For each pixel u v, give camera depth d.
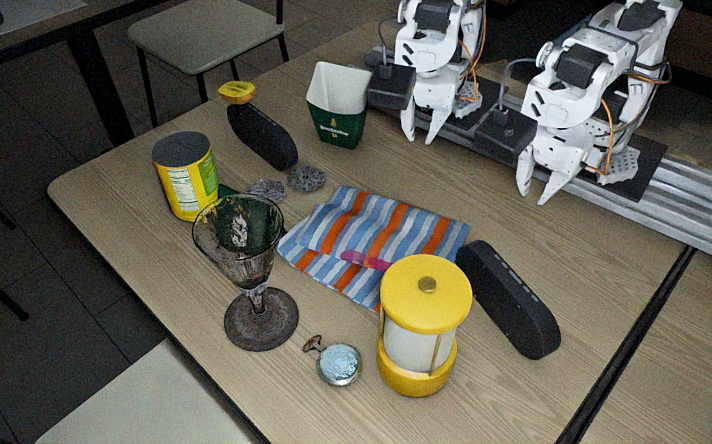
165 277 0.649
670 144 2.015
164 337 1.436
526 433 0.513
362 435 0.513
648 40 0.488
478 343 0.583
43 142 2.040
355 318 0.606
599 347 0.578
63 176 0.780
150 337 1.436
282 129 0.746
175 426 0.813
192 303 0.622
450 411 0.529
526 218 0.716
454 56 0.710
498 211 0.725
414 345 0.478
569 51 0.449
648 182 0.698
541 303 0.537
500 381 0.551
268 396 0.541
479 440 0.509
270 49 2.536
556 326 0.527
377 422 0.522
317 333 0.593
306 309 0.615
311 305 0.619
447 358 0.570
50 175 1.904
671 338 0.586
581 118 0.464
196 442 0.797
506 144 0.453
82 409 0.824
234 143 0.833
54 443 0.789
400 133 0.849
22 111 2.187
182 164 0.644
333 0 2.917
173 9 1.816
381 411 0.530
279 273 0.652
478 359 0.569
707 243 0.663
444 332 0.444
